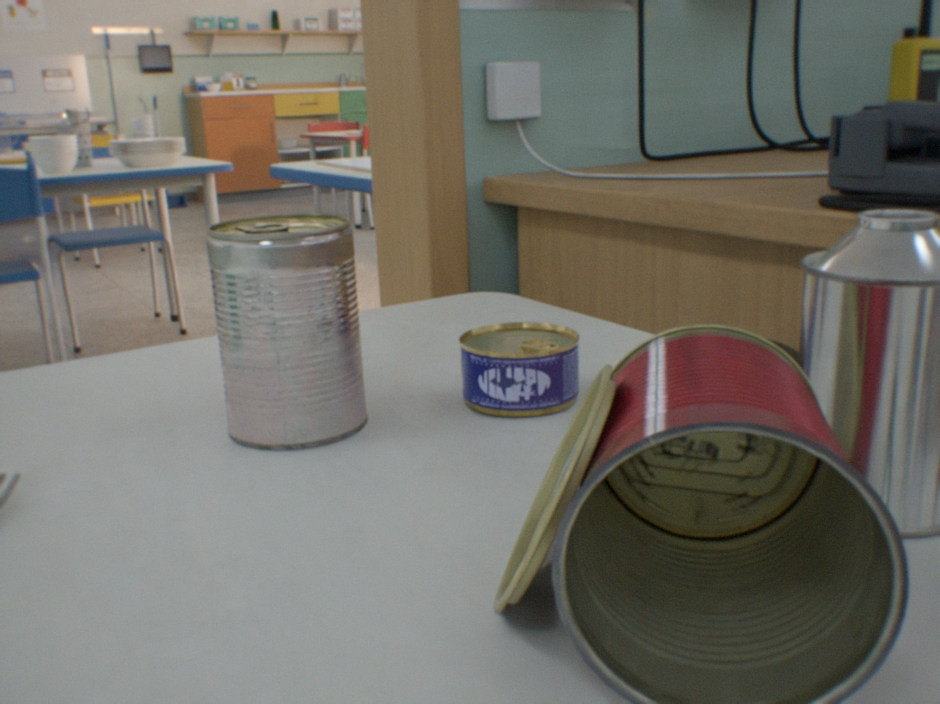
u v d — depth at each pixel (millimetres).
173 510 402
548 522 266
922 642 288
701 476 349
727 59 1181
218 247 448
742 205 711
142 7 7412
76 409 541
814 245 660
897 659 280
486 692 272
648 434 246
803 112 1279
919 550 344
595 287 912
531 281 1004
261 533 377
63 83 7186
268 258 438
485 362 494
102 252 5379
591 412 277
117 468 451
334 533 375
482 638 299
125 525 389
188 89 7700
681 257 803
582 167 1081
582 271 925
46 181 2613
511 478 421
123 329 3520
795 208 673
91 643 305
